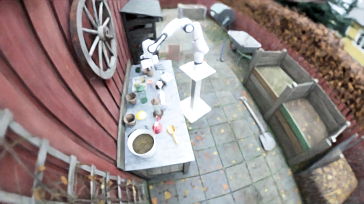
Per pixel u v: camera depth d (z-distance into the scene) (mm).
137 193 1069
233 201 1374
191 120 2185
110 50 940
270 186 1456
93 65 631
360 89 1204
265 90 2138
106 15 874
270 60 2366
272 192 1394
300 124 1572
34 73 272
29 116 239
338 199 740
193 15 5456
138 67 1645
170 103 1370
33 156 229
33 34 258
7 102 160
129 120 1186
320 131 1469
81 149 494
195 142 1947
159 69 1723
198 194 1453
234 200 1383
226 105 2422
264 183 1497
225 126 2133
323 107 1571
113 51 1027
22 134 186
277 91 1946
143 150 943
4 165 111
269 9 2970
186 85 2735
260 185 1485
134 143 974
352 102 1308
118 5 1296
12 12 137
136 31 1654
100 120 755
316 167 1122
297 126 1499
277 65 2493
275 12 2994
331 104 1410
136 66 1779
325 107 1530
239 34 3406
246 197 1395
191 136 2011
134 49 1856
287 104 1829
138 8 1589
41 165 220
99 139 689
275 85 2016
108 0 970
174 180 1570
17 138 177
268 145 1872
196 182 1559
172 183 1543
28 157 207
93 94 741
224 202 1373
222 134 2038
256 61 2282
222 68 3164
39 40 288
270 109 2025
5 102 153
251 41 3191
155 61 1423
